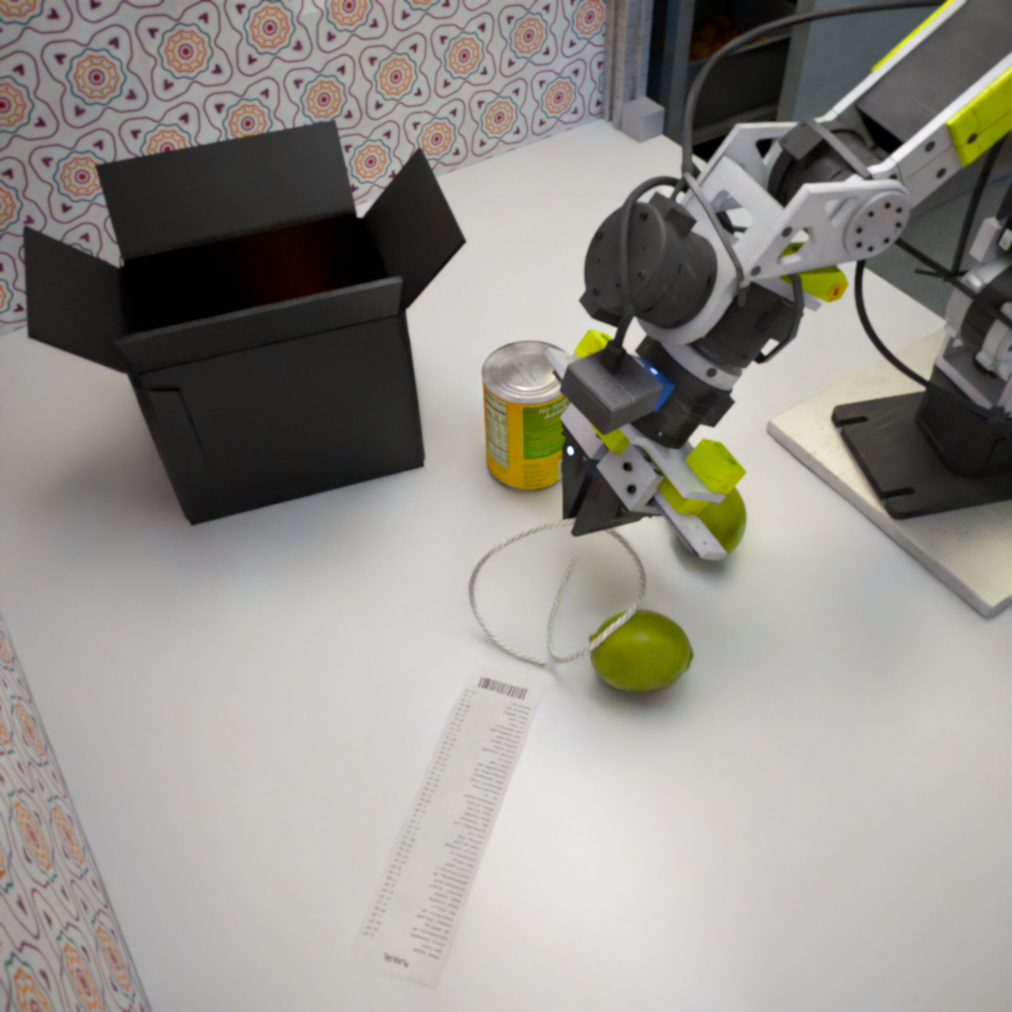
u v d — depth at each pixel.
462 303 1.014
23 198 0.926
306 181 0.811
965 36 0.536
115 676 0.731
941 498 0.793
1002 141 0.649
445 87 1.105
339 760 0.682
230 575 0.790
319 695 0.717
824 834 0.639
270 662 0.736
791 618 0.751
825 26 1.997
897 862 0.626
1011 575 0.753
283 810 0.659
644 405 0.575
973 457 0.789
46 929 0.447
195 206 0.794
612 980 0.584
